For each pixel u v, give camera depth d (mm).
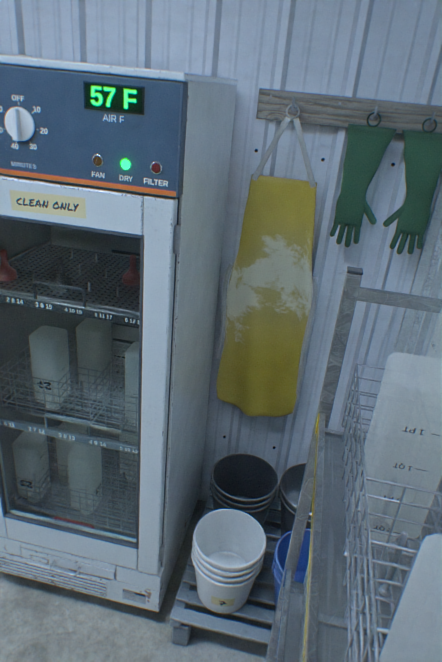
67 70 1124
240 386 2038
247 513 1945
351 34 1520
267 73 1615
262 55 1596
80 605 1936
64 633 1835
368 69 1553
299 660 1030
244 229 1765
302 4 1517
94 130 1126
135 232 1211
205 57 1617
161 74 1047
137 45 1648
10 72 1109
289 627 1180
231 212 1831
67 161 1169
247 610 1807
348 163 1595
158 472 1528
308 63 1579
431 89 1531
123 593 1817
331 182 1698
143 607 1828
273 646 1407
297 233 1731
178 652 1810
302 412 2134
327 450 1022
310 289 1794
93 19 1651
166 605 1967
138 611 1935
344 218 1668
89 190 1190
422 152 1540
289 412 2047
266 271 1797
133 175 1152
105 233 1228
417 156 1546
